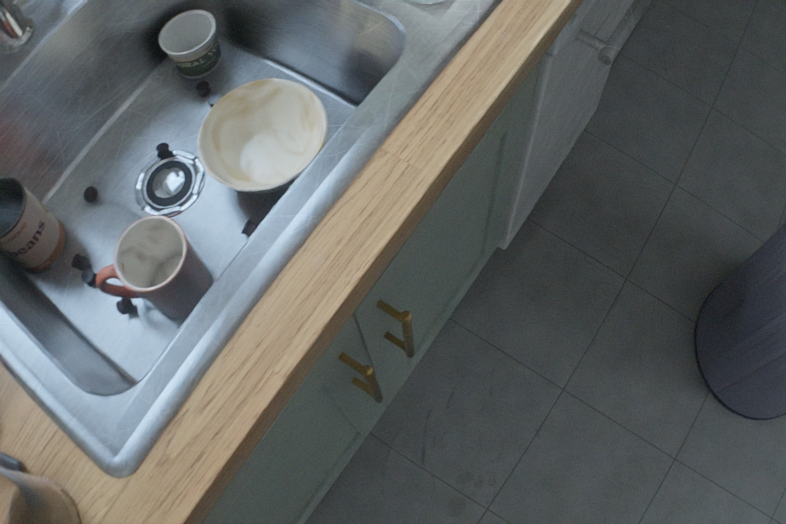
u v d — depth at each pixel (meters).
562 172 1.558
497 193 1.022
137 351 0.658
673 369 1.372
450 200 0.785
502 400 1.365
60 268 0.697
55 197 0.733
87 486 0.443
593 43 0.845
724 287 1.295
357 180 0.530
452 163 0.547
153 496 0.441
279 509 0.926
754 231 1.488
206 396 0.468
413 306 0.968
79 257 0.681
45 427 0.460
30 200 0.626
